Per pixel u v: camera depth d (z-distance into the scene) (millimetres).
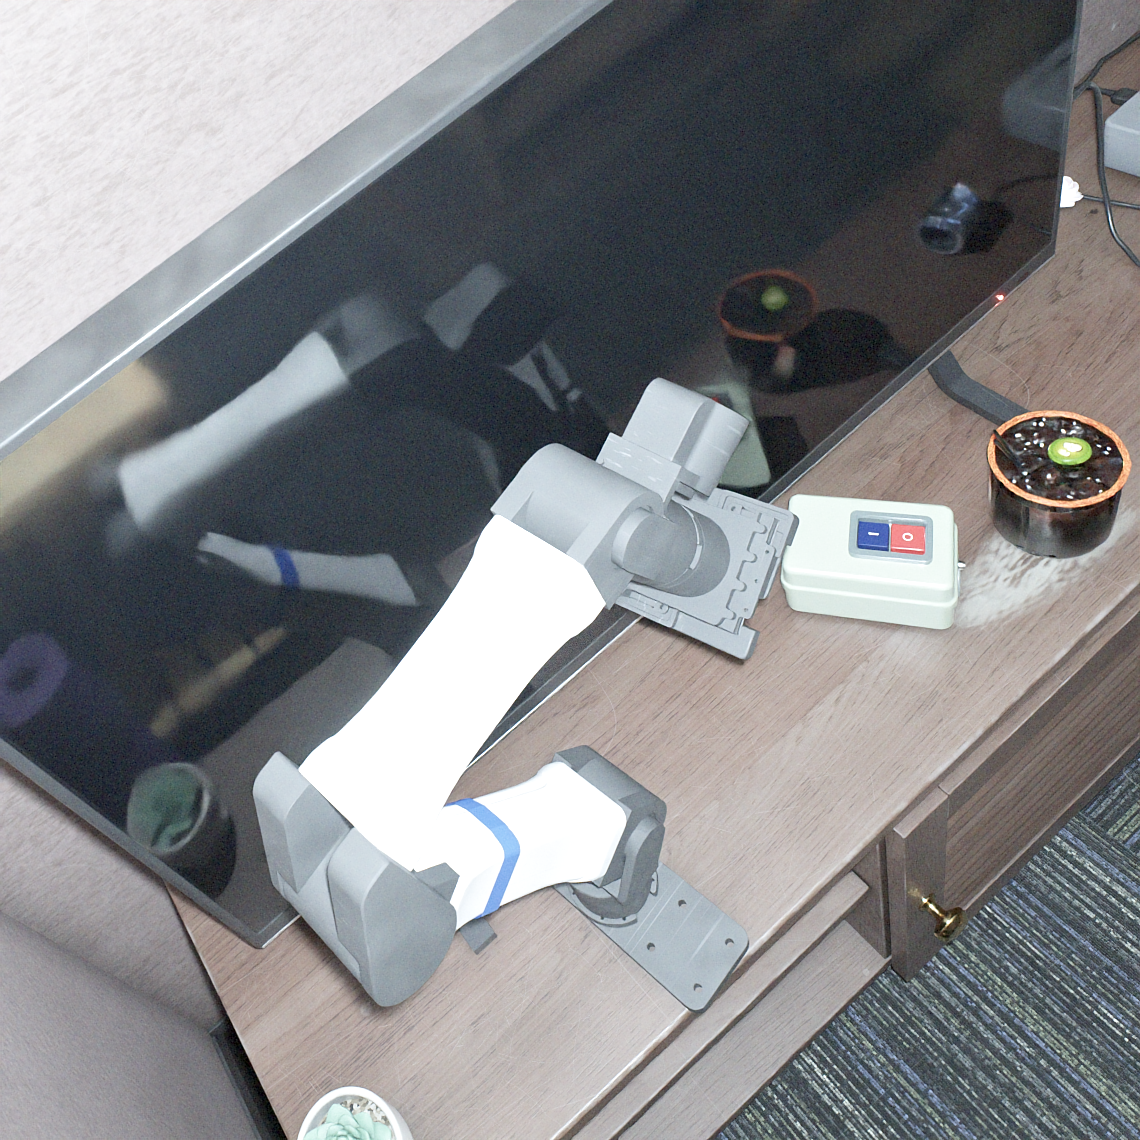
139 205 768
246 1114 1268
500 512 616
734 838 848
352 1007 874
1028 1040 1121
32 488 551
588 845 725
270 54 765
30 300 760
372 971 552
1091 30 1308
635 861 753
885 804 823
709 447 646
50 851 1043
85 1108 929
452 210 607
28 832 1014
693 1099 1076
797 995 1100
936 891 963
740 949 789
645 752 917
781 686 910
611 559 597
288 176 588
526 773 945
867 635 911
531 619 575
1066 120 909
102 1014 1095
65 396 536
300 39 772
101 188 747
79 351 555
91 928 1132
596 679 976
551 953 844
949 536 869
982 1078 1116
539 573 582
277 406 609
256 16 746
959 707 848
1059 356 1011
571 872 725
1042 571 890
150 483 588
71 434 547
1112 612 858
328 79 799
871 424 1039
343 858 535
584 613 595
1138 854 1188
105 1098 976
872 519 900
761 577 701
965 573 913
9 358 773
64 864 1062
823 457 968
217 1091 1237
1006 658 858
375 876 523
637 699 950
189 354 561
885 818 817
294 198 571
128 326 552
